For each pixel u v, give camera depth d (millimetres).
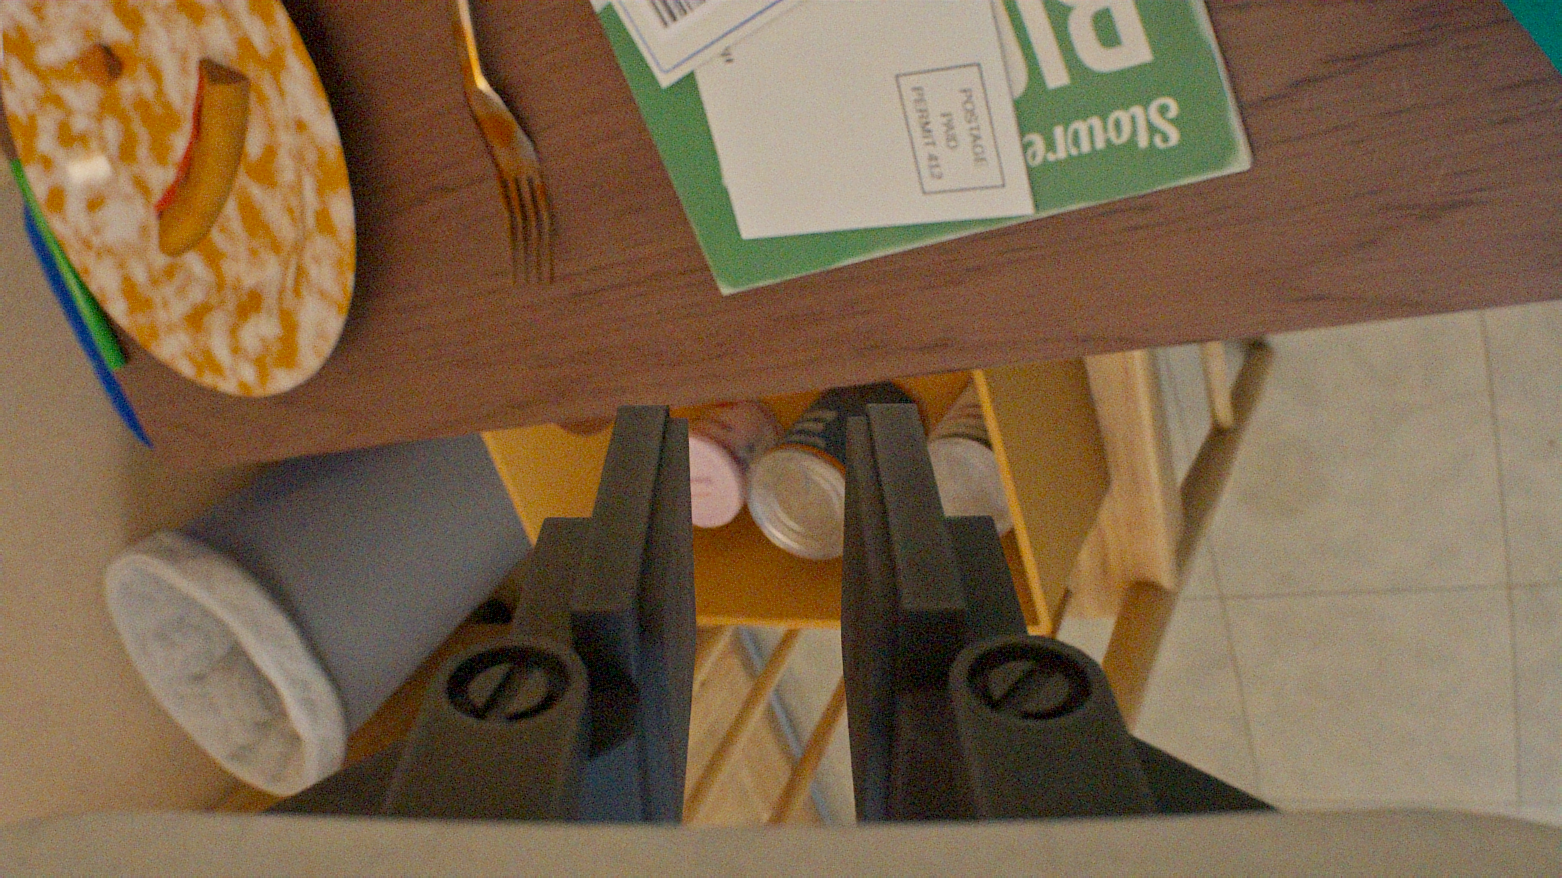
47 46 553
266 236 559
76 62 562
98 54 545
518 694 90
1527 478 1051
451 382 551
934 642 95
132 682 1504
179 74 533
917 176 378
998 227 384
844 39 366
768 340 452
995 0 339
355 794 87
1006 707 89
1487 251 311
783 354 452
